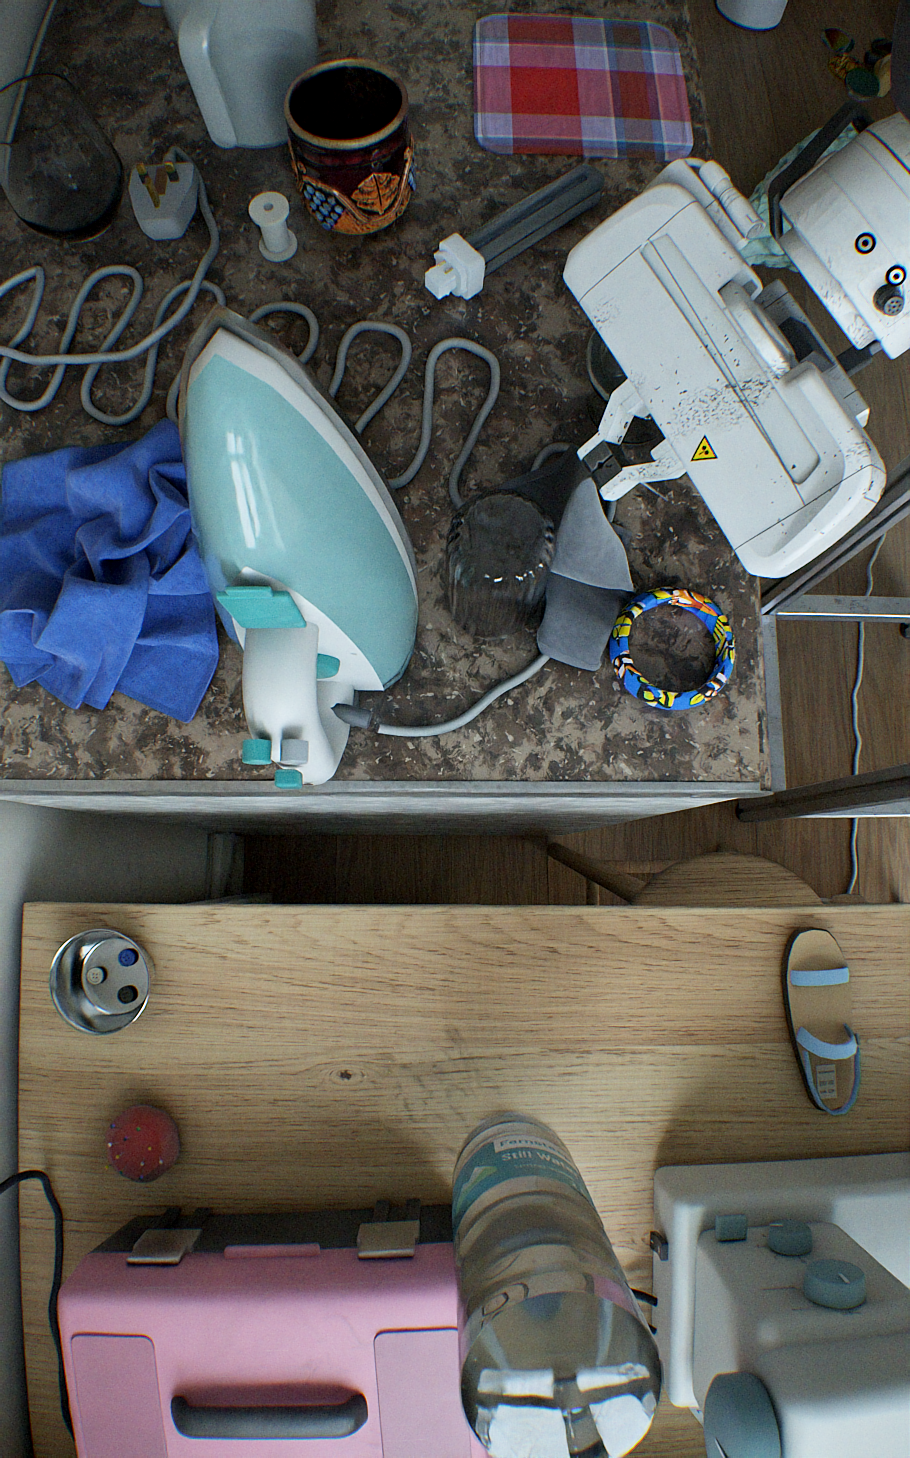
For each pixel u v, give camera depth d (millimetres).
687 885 965
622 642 509
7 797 594
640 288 371
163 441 525
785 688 1456
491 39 598
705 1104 644
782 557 357
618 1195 634
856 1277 433
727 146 1620
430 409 547
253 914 664
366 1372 487
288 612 328
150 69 598
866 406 387
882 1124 641
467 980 657
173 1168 636
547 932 663
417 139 585
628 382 393
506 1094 645
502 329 561
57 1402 607
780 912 665
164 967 658
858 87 1616
